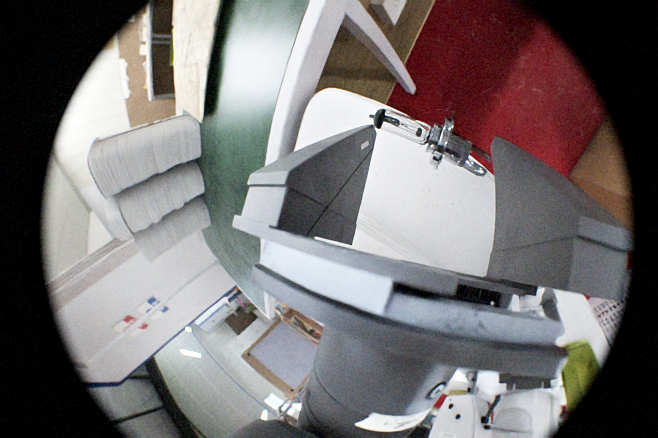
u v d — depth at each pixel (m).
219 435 2.058
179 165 0.422
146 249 0.366
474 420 0.120
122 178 0.202
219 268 1.348
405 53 0.395
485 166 0.590
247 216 0.065
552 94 0.204
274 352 1.291
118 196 0.235
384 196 0.197
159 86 1.145
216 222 0.579
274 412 3.451
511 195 0.053
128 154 0.194
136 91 0.870
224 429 2.266
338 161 0.080
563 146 0.271
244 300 5.637
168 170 0.389
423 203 0.174
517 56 0.217
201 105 0.247
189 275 1.012
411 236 0.201
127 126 1.094
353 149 0.091
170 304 0.892
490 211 0.132
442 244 0.182
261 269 0.053
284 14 0.102
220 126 0.289
